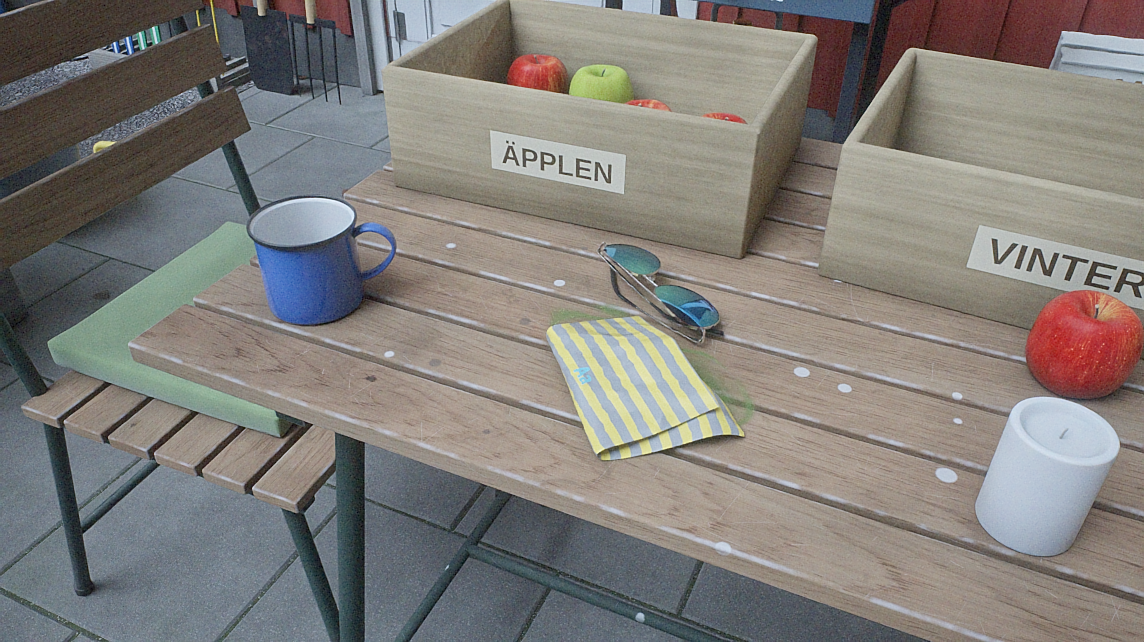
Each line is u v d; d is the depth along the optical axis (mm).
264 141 2799
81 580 1386
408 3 2911
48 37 1085
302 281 725
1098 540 571
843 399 682
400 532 1522
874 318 769
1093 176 918
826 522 582
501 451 633
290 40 3192
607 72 1047
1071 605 531
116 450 1680
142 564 1464
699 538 571
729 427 640
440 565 1466
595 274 822
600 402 649
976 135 951
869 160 744
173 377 1091
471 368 709
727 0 1772
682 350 728
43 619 1377
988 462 628
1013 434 538
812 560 557
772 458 629
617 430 631
